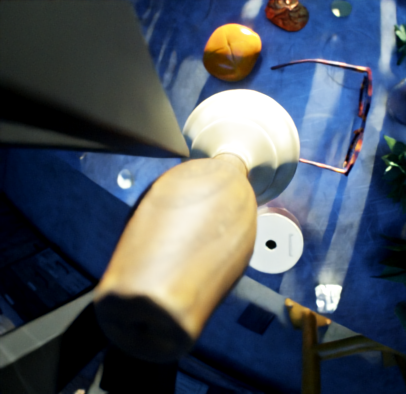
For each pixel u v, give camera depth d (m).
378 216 0.369
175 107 0.397
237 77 0.337
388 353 1.320
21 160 1.631
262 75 0.362
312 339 1.095
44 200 1.640
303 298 0.419
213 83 0.378
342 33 0.325
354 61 0.331
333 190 0.376
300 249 0.358
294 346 1.461
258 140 0.120
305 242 0.400
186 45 0.373
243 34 0.312
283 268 0.368
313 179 0.379
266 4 0.336
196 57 0.374
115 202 1.499
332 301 0.374
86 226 1.589
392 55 0.317
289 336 1.452
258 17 0.343
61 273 1.471
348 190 0.371
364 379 1.423
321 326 1.399
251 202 0.051
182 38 0.371
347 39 0.326
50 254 1.548
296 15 0.314
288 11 0.309
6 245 1.336
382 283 0.387
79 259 1.667
